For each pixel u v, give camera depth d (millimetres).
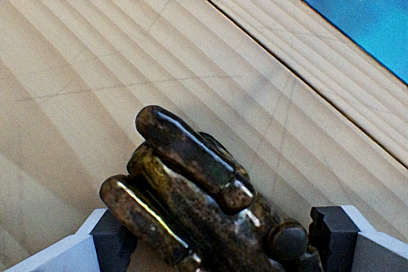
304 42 122
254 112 119
